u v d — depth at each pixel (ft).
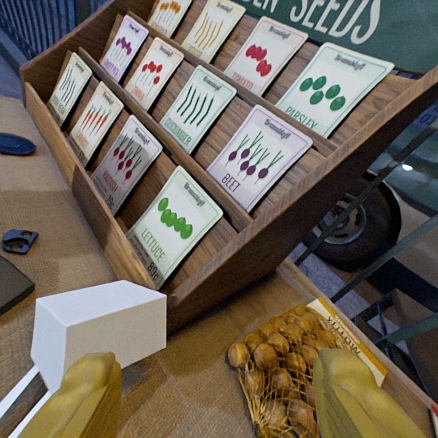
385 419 0.275
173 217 0.828
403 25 0.874
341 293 2.025
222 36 1.177
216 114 0.966
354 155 0.716
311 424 0.660
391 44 0.888
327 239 6.756
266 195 0.837
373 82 0.817
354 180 0.970
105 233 0.905
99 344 0.497
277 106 0.978
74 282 0.799
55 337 0.491
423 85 0.698
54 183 1.105
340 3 0.979
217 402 0.715
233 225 0.780
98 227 0.943
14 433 0.470
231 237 0.719
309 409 0.683
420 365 3.072
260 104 0.928
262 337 0.901
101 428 0.292
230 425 0.690
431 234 5.238
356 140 0.688
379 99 0.813
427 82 0.698
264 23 1.069
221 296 0.918
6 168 1.053
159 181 0.915
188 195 0.813
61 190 1.090
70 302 0.576
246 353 0.791
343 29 0.973
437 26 0.835
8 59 7.598
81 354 0.472
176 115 1.072
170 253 0.812
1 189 0.960
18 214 0.904
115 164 1.030
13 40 8.154
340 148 0.692
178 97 1.087
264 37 1.055
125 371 0.673
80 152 1.186
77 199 1.069
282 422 0.671
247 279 1.012
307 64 0.956
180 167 0.852
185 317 0.788
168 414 0.646
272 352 0.757
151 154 0.934
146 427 0.612
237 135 0.901
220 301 0.969
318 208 0.915
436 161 5.101
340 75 0.870
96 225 0.955
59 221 0.958
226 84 0.964
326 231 2.051
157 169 0.926
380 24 0.906
